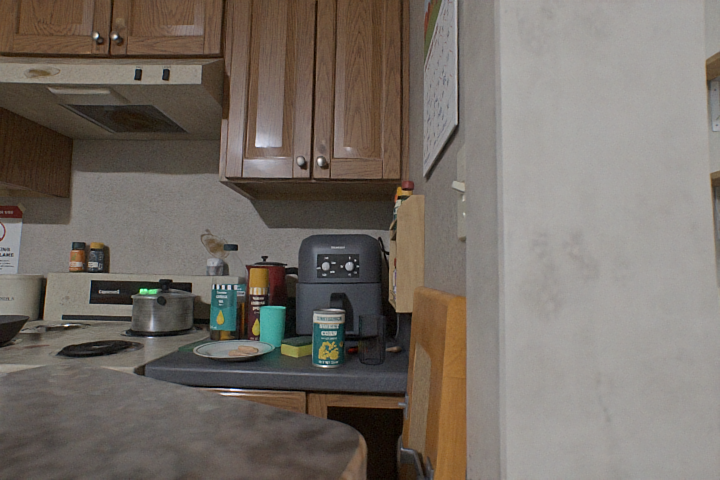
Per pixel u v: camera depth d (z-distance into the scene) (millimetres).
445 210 584
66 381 463
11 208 1479
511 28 317
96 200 1469
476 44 364
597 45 313
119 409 375
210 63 1077
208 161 1462
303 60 1143
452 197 536
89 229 1460
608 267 297
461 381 403
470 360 363
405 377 746
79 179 1479
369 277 1048
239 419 357
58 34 1194
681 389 287
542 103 310
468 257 376
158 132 1411
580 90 310
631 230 299
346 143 1116
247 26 1160
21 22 1202
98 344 918
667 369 289
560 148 307
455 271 511
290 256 1417
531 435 289
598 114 308
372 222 1415
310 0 1159
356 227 1416
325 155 1115
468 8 389
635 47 311
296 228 1425
